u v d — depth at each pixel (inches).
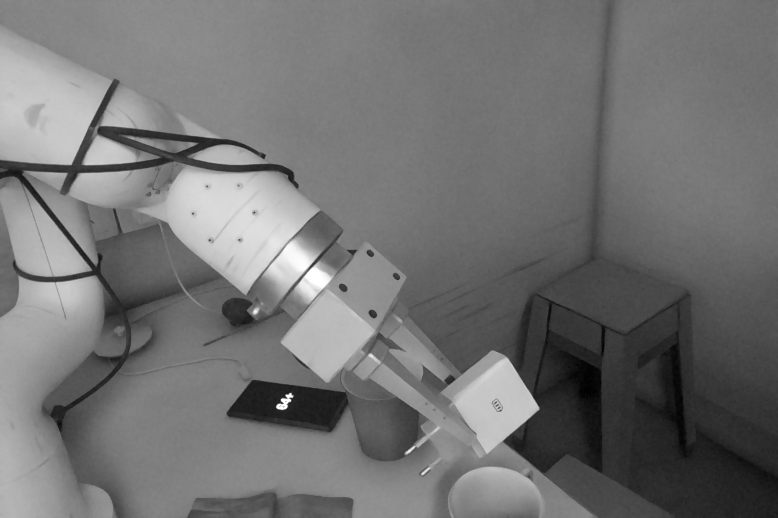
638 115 66.71
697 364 70.05
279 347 40.82
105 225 43.00
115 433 34.83
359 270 17.53
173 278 48.28
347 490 30.02
